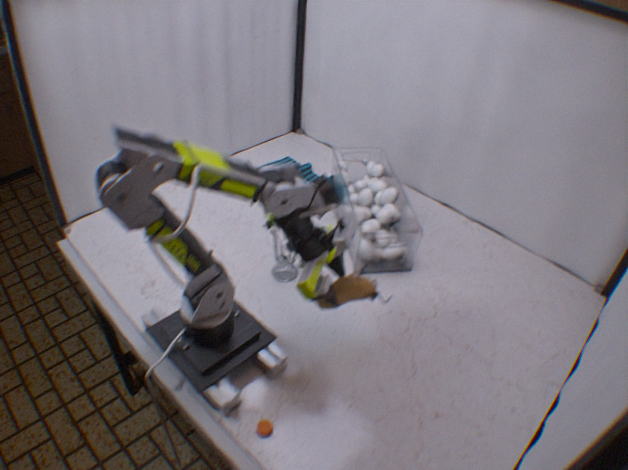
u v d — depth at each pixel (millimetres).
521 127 1069
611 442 207
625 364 418
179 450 1475
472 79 1107
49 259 2195
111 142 1154
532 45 959
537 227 1140
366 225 1065
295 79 1538
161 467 1417
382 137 1410
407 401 807
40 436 1443
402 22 1183
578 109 943
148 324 870
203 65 1252
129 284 1003
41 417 1505
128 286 998
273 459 705
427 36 1143
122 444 1468
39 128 987
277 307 979
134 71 1107
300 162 1488
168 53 1151
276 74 1479
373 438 745
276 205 699
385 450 727
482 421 774
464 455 720
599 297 1044
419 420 775
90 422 1519
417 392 823
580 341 929
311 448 725
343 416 778
